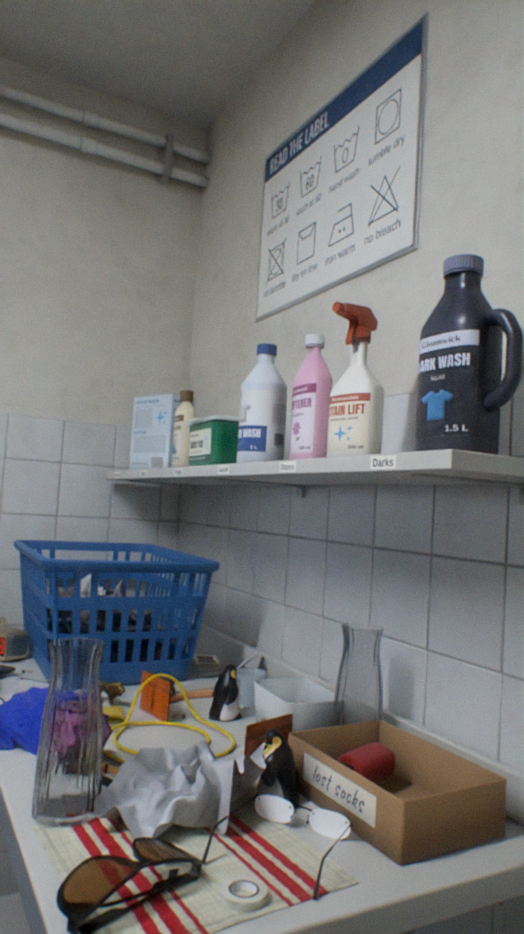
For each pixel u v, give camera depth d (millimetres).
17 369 1881
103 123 1954
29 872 683
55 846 732
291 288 1576
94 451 1971
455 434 836
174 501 2086
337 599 1308
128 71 1909
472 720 984
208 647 1730
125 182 2043
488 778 846
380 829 767
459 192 1110
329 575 1339
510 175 1015
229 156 1987
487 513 991
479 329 838
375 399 1028
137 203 2060
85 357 1972
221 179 2027
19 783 888
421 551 1109
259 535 1612
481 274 883
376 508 1224
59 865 695
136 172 2061
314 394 1201
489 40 1078
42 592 1372
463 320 843
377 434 1029
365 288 1323
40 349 1912
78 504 1945
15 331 1881
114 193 2026
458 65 1138
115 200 2027
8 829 793
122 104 2045
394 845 746
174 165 2121
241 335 1811
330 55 1517
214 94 1992
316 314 1478
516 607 931
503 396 817
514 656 927
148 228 2075
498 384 854
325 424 1203
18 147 1897
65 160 1959
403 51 1268
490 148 1056
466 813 787
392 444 1198
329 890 680
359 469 866
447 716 1028
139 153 2067
